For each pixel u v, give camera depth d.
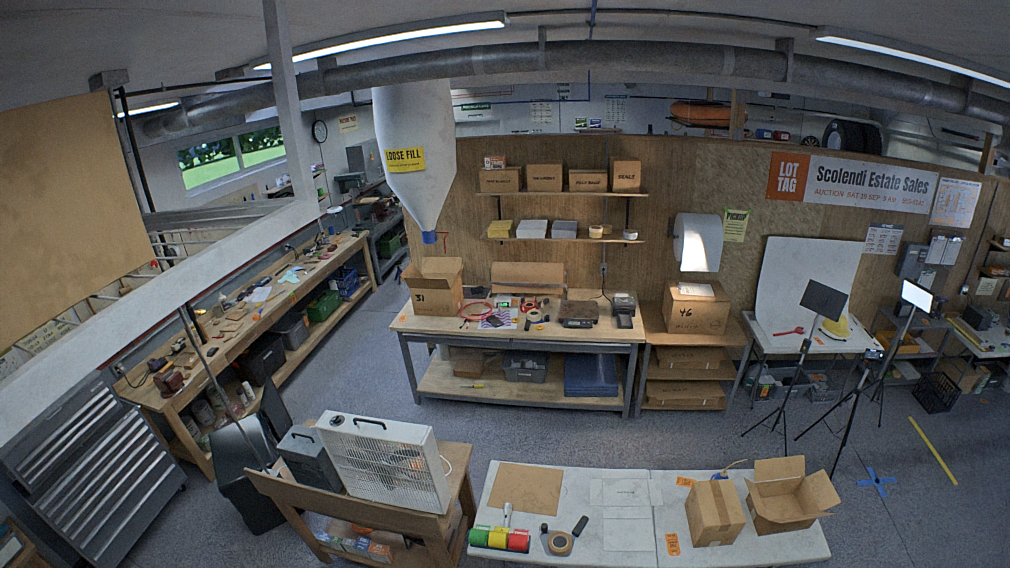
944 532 1.772
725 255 3.225
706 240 2.776
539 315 3.127
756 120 6.608
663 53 1.628
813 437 2.847
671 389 3.298
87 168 0.386
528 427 3.325
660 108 6.868
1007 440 2.200
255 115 3.211
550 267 3.348
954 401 2.645
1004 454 2.096
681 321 2.986
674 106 5.134
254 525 2.265
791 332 2.985
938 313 2.790
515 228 3.387
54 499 1.444
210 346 2.966
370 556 2.067
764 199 2.943
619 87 6.822
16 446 1.321
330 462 1.753
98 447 1.825
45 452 1.505
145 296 0.433
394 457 1.550
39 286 0.331
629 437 3.141
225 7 0.699
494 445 3.162
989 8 0.454
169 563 1.989
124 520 1.913
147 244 0.501
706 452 2.905
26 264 0.311
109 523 1.795
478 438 3.236
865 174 2.652
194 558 2.070
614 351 2.990
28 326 0.315
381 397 3.716
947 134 4.028
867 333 2.870
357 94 3.018
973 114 1.370
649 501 1.845
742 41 1.822
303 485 1.670
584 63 1.725
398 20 1.275
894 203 2.691
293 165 0.766
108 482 1.842
